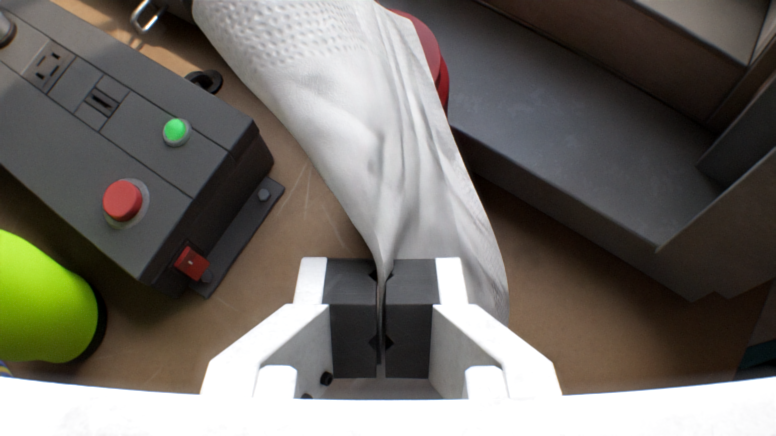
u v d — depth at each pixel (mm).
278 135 412
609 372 352
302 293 110
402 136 140
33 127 357
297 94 114
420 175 151
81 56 371
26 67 373
